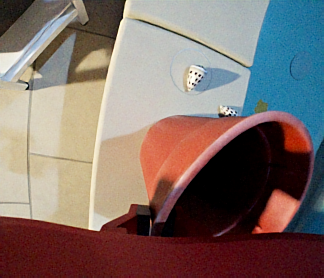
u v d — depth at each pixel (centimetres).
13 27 39.5
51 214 73.4
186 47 21.0
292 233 5.9
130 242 5.3
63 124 64.6
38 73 55.8
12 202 65.8
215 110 25.2
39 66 55.2
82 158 71.1
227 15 21.3
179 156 9.7
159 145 14.8
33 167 64.9
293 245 5.1
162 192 9.1
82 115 66.2
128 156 23.0
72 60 58.7
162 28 20.5
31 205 69.0
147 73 20.6
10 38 39.9
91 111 67.0
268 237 5.6
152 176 13.0
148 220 9.1
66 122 64.8
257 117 7.6
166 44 20.1
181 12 19.3
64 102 62.4
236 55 23.8
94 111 67.4
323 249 5.1
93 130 69.4
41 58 54.7
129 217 8.5
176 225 8.9
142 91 21.1
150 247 5.1
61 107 62.5
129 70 19.8
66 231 5.3
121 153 22.5
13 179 63.1
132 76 20.1
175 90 22.3
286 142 11.9
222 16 21.1
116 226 7.3
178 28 20.0
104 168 22.4
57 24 43.2
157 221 7.5
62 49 56.2
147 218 9.1
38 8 39.9
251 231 15.0
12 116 56.7
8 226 5.1
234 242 5.3
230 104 25.8
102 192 23.3
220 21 21.2
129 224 8.3
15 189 64.5
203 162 7.3
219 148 7.3
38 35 41.6
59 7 41.2
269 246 5.1
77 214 77.9
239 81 25.2
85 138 69.2
